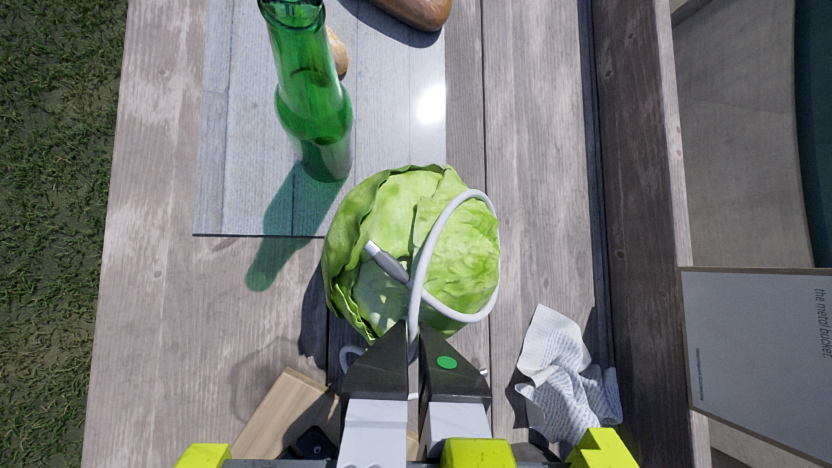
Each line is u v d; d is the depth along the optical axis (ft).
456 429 0.317
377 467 0.283
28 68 2.888
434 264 0.561
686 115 1.716
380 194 0.604
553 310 1.166
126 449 0.755
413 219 0.587
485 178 1.167
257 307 0.874
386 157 1.025
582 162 1.315
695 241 1.631
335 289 0.643
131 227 0.800
